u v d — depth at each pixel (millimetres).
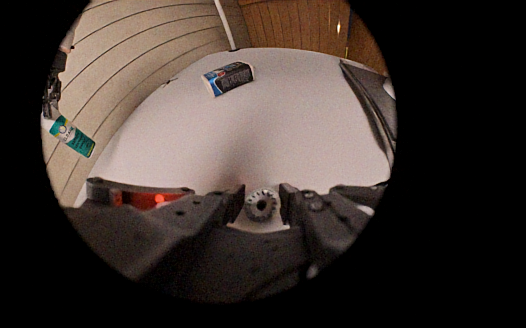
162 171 152
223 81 214
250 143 140
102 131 368
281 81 212
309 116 130
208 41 820
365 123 67
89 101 273
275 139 130
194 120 211
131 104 501
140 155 197
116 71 360
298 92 171
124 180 160
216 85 214
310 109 137
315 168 84
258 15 982
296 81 196
